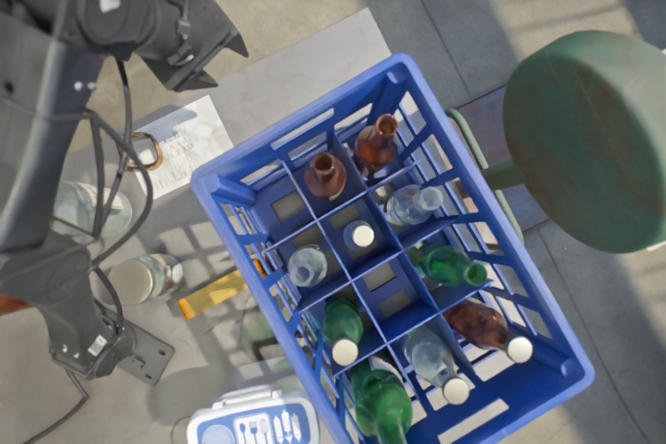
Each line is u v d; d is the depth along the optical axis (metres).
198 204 0.719
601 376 1.541
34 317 0.712
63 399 0.707
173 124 0.723
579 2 1.588
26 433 0.706
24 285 0.339
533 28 1.584
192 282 0.714
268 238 0.685
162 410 0.707
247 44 1.581
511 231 0.448
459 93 1.575
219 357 0.710
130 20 0.317
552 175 0.609
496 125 1.467
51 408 0.707
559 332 0.454
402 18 1.585
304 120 0.463
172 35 0.387
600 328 1.547
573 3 1.588
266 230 0.704
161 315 0.712
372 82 0.472
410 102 0.725
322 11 1.585
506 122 0.664
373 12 1.585
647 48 0.432
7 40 0.277
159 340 0.705
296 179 0.709
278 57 0.728
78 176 0.720
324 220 0.706
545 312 0.462
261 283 0.465
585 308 1.549
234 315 0.713
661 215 0.446
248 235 0.542
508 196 1.458
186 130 0.723
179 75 0.459
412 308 0.666
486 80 1.577
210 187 0.467
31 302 0.396
